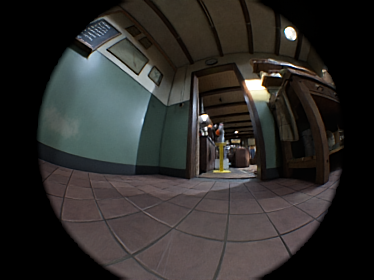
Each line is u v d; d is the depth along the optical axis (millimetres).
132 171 889
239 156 3712
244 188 564
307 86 182
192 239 135
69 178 147
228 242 108
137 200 318
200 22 707
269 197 297
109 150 659
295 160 414
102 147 589
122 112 810
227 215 246
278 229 76
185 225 199
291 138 422
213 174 1577
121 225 123
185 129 1297
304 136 348
